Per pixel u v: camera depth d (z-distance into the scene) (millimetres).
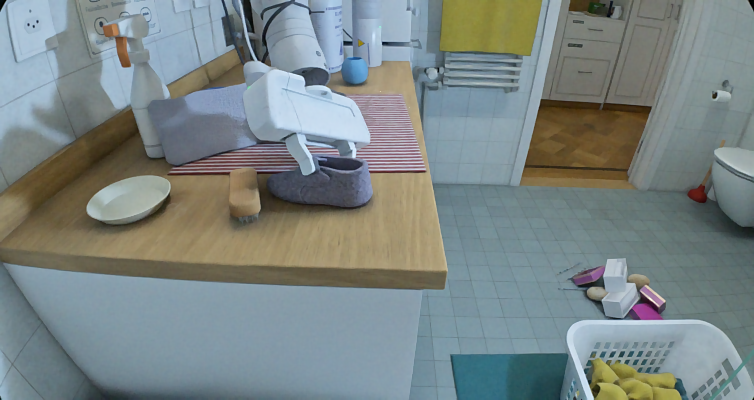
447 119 2056
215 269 387
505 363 1244
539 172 2434
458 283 1576
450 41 1712
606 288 1434
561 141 2883
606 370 1068
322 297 405
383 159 586
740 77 1795
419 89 1966
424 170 555
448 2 1620
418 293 396
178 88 823
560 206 2089
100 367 530
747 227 1912
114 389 571
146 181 501
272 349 466
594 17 3085
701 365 1047
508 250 1761
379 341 447
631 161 2611
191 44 888
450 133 2103
